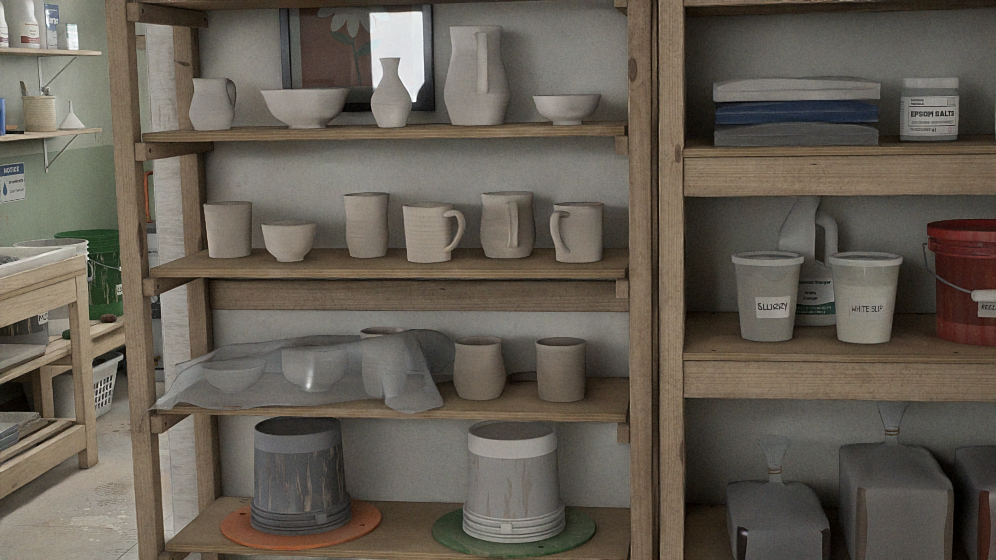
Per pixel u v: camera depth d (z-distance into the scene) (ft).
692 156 7.096
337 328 8.927
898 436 8.459
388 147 8.695
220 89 8.052
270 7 8.424
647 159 7.330
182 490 9.225
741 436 8.613
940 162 6.913
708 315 8.368
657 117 8.264
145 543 8.131
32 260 15.286
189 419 9.140
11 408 18.823
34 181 19.479
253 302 8.912
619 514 8.552
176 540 8.236
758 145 7.267
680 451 7.337
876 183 6.977
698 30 8.287
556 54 8.442
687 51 8.315
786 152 7.018
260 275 7.842
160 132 7.882
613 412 7.662
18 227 19.029
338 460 8.363
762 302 7.447
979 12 8.019
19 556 13.482
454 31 7.927
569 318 8.675
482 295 8.664
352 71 8.617
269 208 8.879
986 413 8.354
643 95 7.283
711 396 7.273
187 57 8.666
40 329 17.297
